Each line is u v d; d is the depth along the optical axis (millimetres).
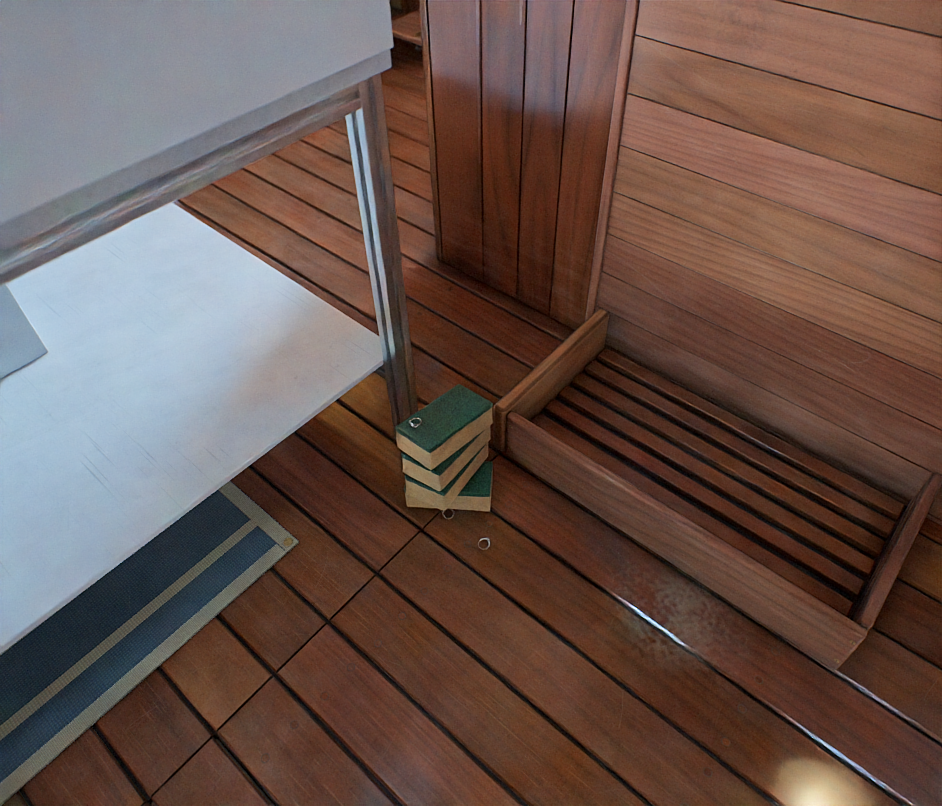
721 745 980
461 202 1558
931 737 987
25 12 529
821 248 1067
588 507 1236
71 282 1339
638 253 1306
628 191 1242
